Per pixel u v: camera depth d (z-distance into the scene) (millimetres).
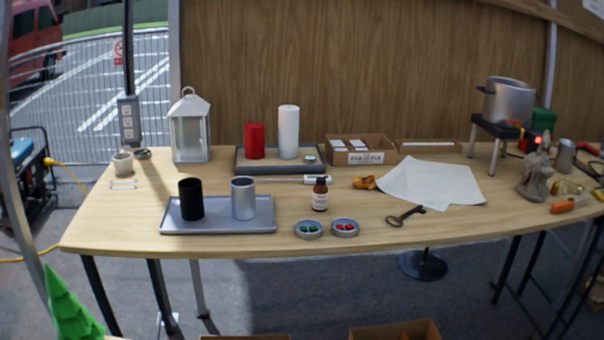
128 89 1245
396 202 993
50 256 1914
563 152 1176
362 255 2197
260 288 1910
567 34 1415
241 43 1295
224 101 1365
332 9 1288
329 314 1754
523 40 1408
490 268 2050
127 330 1528
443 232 863
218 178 1088
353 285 1953
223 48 1293
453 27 1359
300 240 828
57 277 524
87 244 750
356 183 1044
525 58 1440
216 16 1247
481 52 1410
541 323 1407
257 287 1916
